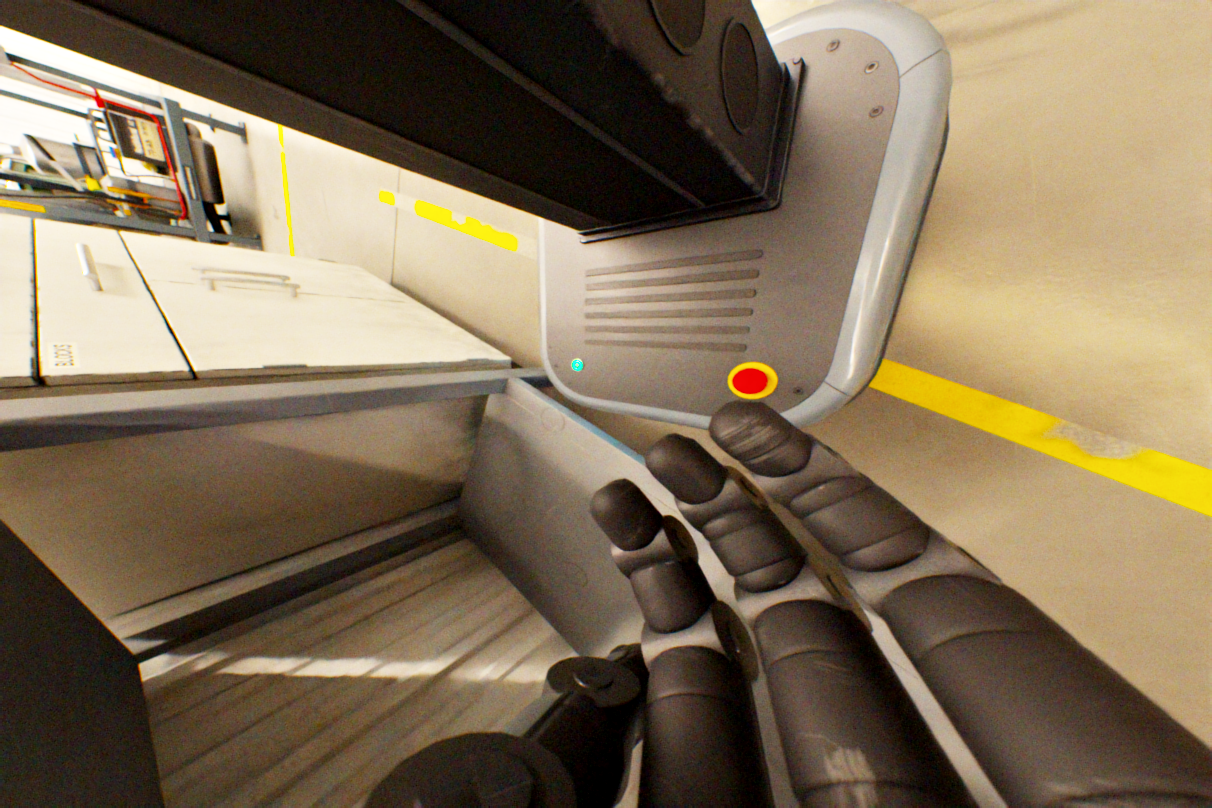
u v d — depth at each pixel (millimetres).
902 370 477
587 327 466
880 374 493
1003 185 388
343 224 1431
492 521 862
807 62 272
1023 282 396
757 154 271
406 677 671
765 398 352
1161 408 361
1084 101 345
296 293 806
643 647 73
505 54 156
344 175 1322
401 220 1156
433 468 929
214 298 678
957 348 441
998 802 359
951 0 379
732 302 349
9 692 264
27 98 1837
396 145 234
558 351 511
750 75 234
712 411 389
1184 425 355
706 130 212
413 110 196
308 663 657
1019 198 383
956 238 419
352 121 207
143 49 158
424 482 944
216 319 607
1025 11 353
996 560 467
